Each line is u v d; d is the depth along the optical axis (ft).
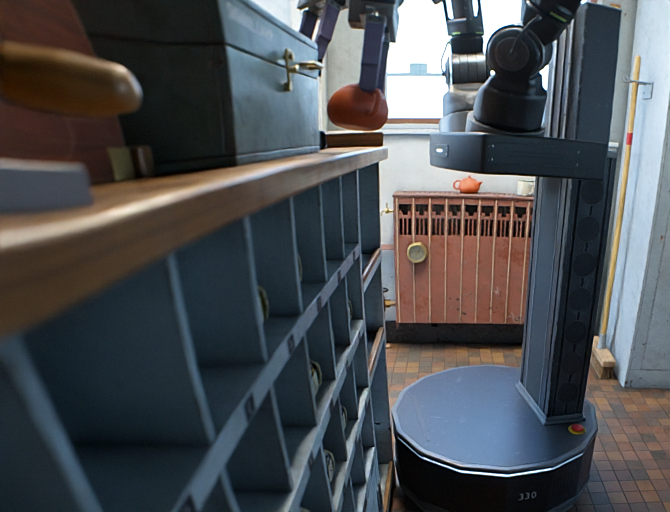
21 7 0.910
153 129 1.278
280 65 1.605
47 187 0.555
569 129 3.324
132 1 1.108
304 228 1.922
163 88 1.220
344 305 2.544
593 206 3.568
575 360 4.280
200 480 0.946
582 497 4.988
